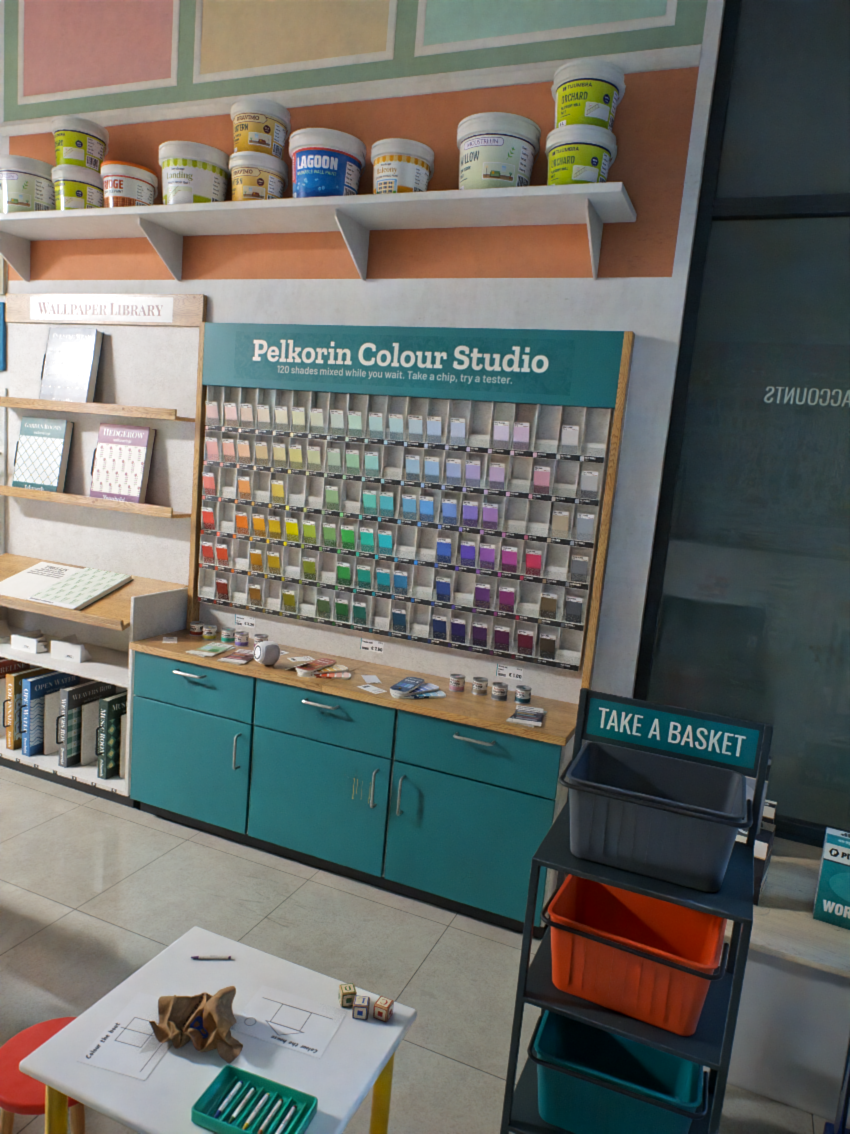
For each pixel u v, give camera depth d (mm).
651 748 2053
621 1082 1828
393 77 3101
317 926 2821
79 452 3924
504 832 2800
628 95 2772
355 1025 1685
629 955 1796
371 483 3304
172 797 3393
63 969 2481
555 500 2961
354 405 3297
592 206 2668
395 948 2734
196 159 3198
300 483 3439
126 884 2977
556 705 3015
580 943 1847
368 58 3127
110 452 3754
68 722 3686
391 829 2981
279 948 2679
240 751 3223
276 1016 1689
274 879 3101
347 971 2591
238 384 3446
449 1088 2146
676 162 2734
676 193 2745
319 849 3121
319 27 3201
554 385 2906
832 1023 2123
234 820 3273
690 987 1744
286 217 3131
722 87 2708
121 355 3757
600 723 2098
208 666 3222
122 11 3567
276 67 3290
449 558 3161
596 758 2048
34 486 3926
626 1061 2096
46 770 3707
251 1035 1629
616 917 2072
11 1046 1786
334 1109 1465
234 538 3553
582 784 1791
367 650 3395
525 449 2998
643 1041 1764
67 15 3690
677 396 2870
